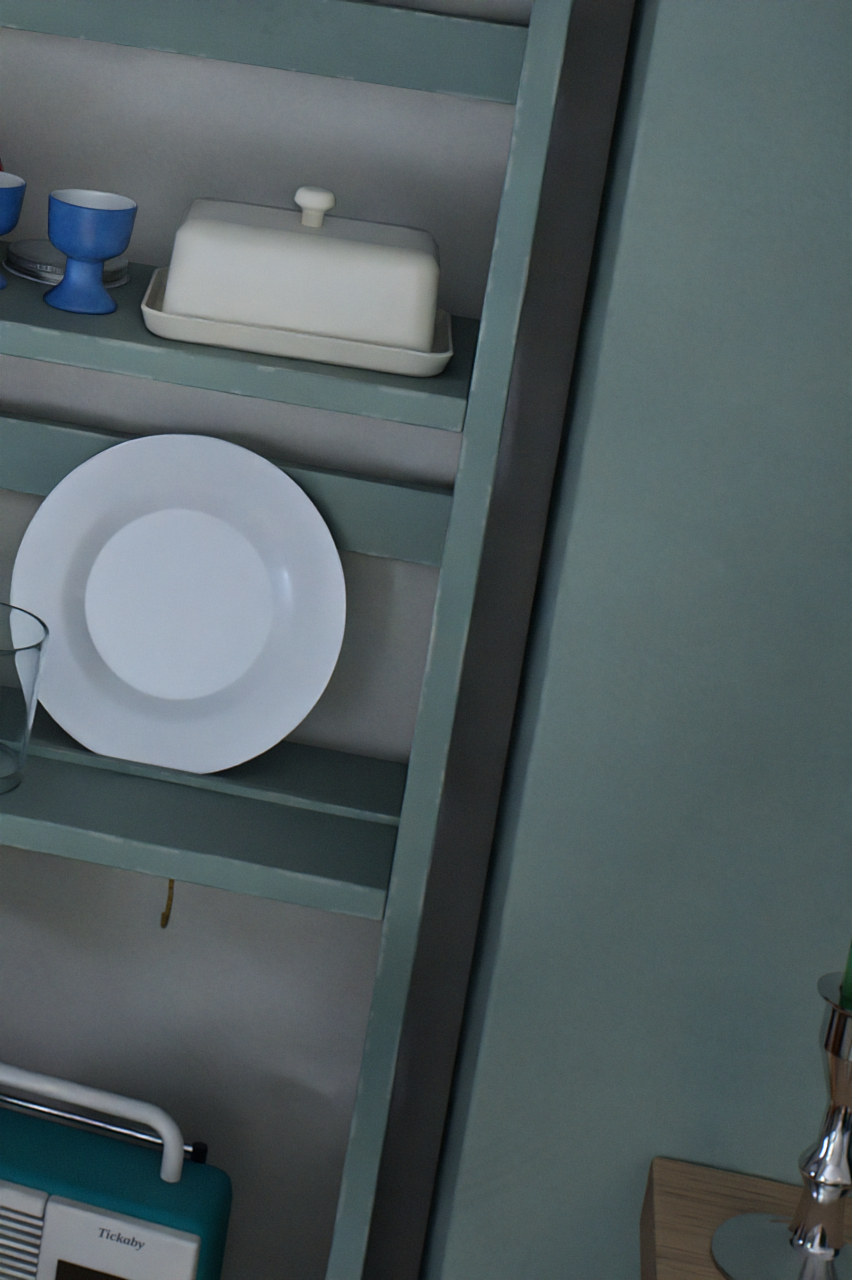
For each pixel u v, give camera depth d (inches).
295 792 66.22
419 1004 70.63
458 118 66.27
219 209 62.49
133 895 71.60
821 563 52.69
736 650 53.32
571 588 53.73
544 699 54.26
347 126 66.82
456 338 64.24
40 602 67.47
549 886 54.93
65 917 72.08
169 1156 66.19
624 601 53.57
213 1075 72.10
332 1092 71.54
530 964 55.31
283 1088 71.78
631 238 52.26
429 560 67.08
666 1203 53.74
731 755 53.72
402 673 69.09
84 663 67.21
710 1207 53.79
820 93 51.09
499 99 64.70
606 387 52.87
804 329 51.94
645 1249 53.78
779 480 52.56
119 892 71.66
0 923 72.47
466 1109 57.21
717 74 51.39
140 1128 72.78
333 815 65.22
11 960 72.61
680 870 54.35
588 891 54.79
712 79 51.42
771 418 52.37
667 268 52.23
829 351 51.93
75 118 68.09
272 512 67.12
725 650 53.36
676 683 53.67
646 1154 55.57
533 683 58.56
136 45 66.13
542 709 54.31
